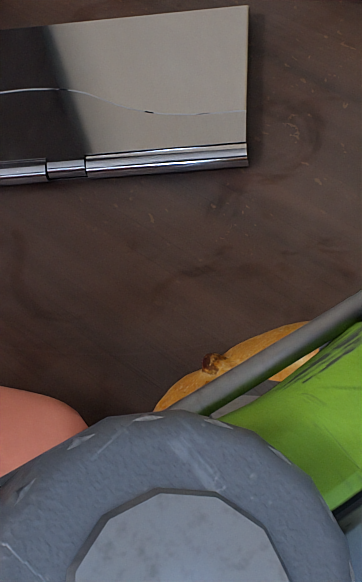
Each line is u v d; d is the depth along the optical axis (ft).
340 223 0.987
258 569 0.227
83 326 0.967
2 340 0.972
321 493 0.248
